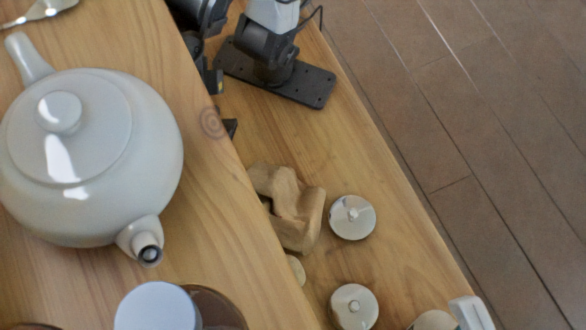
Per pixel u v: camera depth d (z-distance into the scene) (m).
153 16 0.541
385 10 2.139
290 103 1.010
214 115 0.502
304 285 0.892
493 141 1.936
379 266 0.902
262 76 0.992
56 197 0.386
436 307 0.877
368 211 0.924
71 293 0.446
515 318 1.720
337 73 1.032
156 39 0.532
